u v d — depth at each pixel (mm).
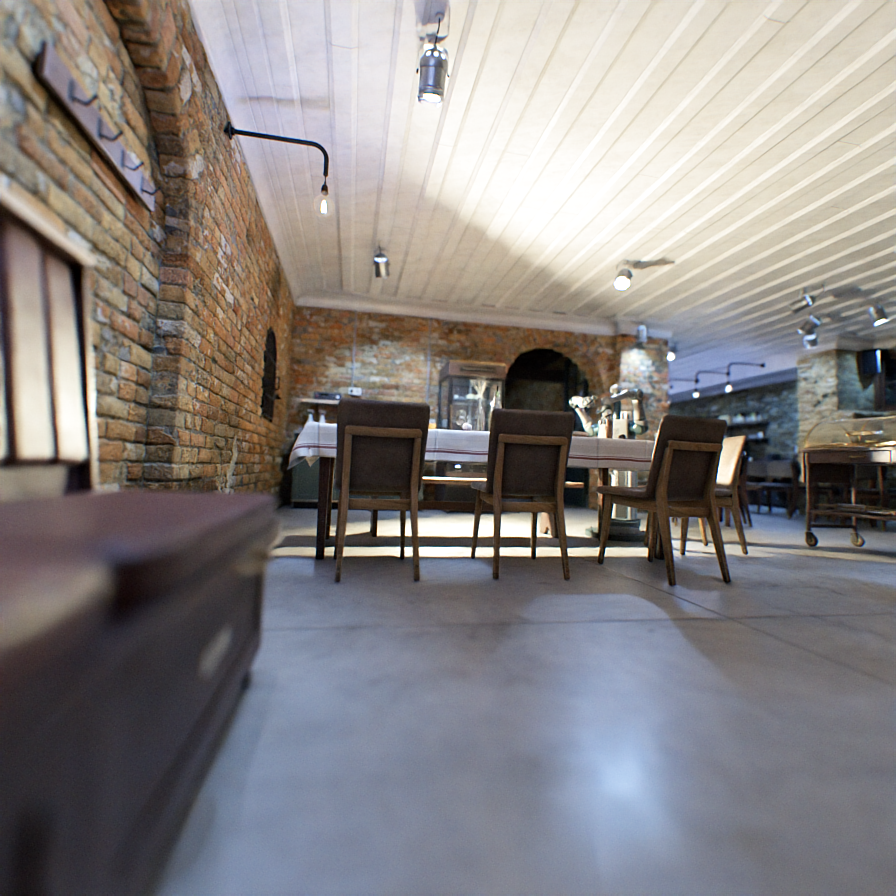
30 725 255
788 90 2609
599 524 3712
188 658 630
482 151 3191
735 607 1957
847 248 4346
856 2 2102
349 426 2177
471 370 5621
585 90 2631
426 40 2385
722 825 727
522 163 3314
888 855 681
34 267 953
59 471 1019
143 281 2023
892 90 2558
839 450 3659
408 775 817
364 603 1818
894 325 6349
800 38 2299
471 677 1209
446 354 6327
